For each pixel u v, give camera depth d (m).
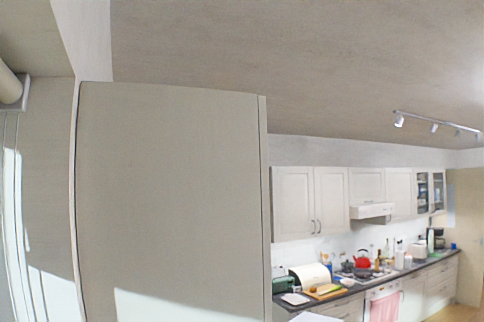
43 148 0.362
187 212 0.485
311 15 0.838
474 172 3.306
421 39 0.930
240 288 0.513
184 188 0.486
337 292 2.403
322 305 2.340
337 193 2.771
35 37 0.256
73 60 0.354
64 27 0.274
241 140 0.536
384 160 3.604
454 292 3.354
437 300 3.144
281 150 2.947
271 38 0.998
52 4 0.211
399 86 1.476
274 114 2.140
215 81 1.428
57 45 0.285
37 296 0.337
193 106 0.503
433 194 3.518
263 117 0.561
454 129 2.646
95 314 0.404
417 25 0.835
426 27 0.839
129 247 0.440
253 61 1.201
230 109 0.532
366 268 2.847
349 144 3.350
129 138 0.454
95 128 0.431
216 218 0.505
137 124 0.460
